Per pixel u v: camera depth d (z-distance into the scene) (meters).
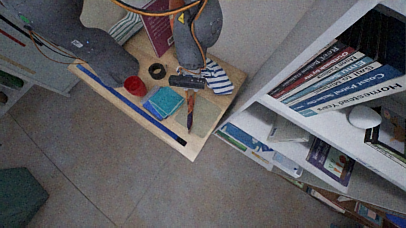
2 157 1.225
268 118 0.651
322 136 0.308
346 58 0.167
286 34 0.390
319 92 0.238
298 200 1.149
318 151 0.584
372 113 0.275
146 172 1.216
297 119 0.319
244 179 1.206
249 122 0.643
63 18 0.297
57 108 1.408
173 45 0.689
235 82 0.621
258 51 0.501
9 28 0.802
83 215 1.091
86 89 1.486
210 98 0.594
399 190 0.394
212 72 0.548
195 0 0.216
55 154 1.251
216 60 0.661
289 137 0.458
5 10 0.742
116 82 0.575
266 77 0.308
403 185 0.269
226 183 1.194
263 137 0.621
